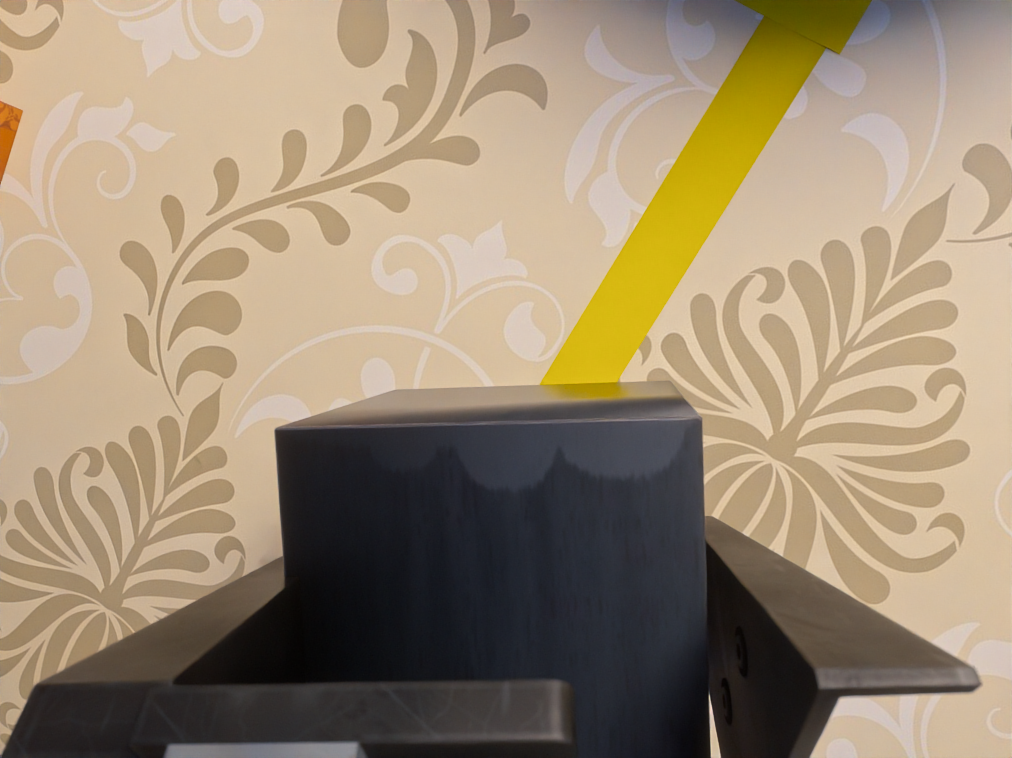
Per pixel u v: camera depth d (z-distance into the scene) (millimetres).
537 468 139
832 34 199
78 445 243
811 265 205
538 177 214
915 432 205
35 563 249
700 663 137
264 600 133
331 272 225
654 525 136
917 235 201
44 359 242
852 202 203
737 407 212
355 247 224
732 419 212
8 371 244
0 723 256
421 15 215
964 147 197
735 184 206
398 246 222
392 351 225
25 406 244
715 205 208
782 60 202
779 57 202
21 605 251
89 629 248
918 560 208
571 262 215
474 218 218
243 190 227
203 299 232
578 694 141
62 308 239
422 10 215
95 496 243
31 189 237
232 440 235
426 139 218
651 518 136
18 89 235
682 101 207
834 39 199
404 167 219
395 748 88
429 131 217
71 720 97
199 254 231
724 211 207
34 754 94
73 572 247
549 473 138
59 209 236
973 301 200
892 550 209
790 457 211
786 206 205
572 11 209
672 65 206
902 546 208
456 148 217
